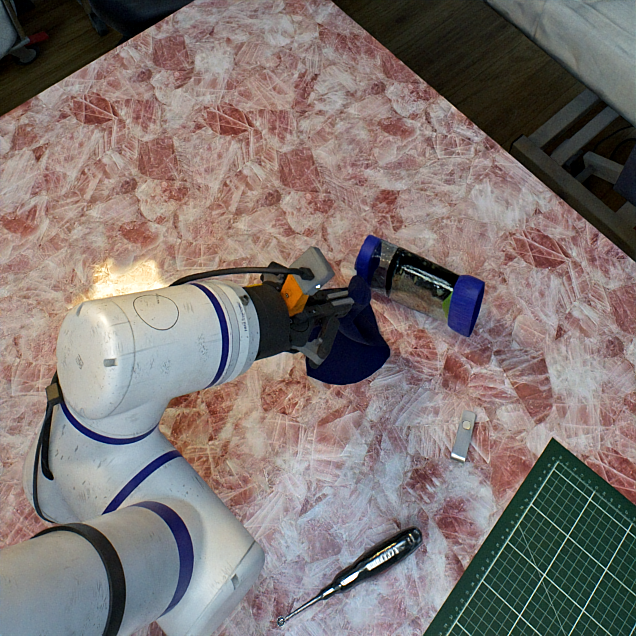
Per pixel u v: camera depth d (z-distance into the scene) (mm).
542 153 1945
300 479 991
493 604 913
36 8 2388
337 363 1073
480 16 2379
